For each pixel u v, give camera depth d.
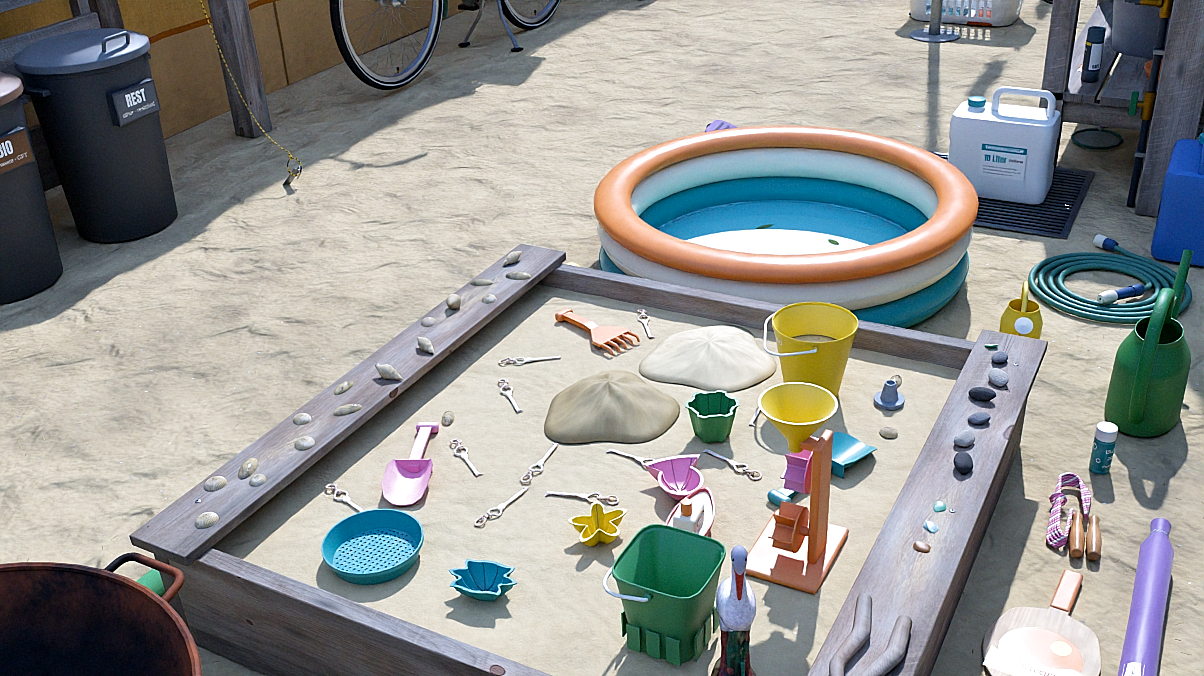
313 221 3.658
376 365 2.312
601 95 4.618
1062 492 2.265
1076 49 3.916
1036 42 4.976
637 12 5.764
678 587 1.761
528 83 4.829
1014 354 2.260
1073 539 2.101
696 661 1.676
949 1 5.512
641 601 1.618
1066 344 2.756
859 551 1.890
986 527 2.158
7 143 3.087
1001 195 3.472
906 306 2.786
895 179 3.272
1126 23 3.783
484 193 3.786
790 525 1.829
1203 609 1.964
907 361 2.398
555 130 4.281
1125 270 3.038
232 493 1.998
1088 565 2.077
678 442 2.185
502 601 1.831
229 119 4.613
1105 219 3.354
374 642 1.737
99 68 3.311
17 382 2.863
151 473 2.490
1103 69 3.710
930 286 2.843
